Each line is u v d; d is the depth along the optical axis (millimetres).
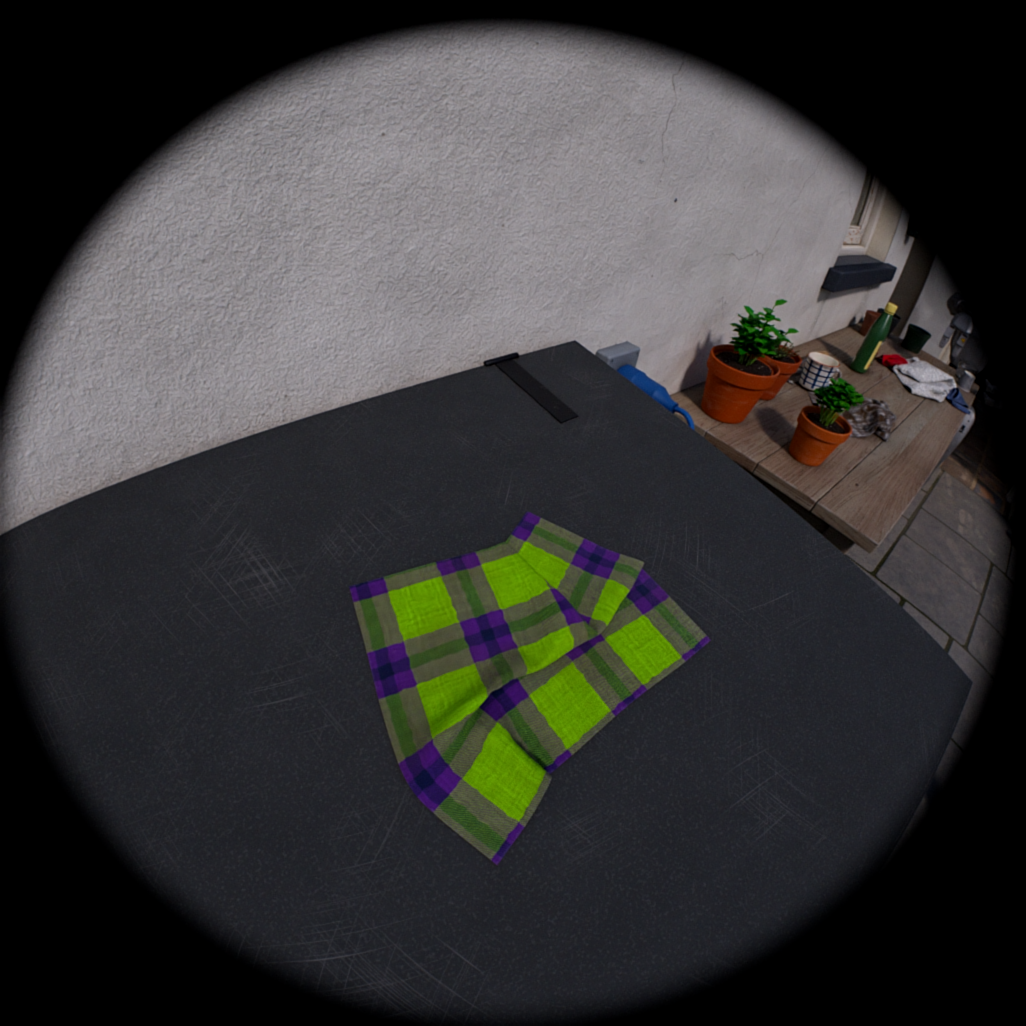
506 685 364
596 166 559
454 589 413
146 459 457
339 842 281
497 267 581
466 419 567
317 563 412
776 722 372
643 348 892
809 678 403
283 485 463
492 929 261
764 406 1077
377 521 450
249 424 514
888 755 360
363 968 236
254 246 398
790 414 1061
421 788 307
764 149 715
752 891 287
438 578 417
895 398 1203
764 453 932
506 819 303
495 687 343
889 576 1837
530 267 609
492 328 638
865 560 1896
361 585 402
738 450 933
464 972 242
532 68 424
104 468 433
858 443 998
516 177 511
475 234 529
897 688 405
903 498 864
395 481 487
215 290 401
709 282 884
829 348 1415
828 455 889
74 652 324
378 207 443
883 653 430
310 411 550
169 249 354
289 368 499
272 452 489
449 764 319
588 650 393
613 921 270
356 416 544
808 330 1382
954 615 1696
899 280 2349
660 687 381
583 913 272
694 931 268
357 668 357
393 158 418
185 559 394
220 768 296
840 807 329
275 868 264
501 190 510
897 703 395
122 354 384
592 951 257
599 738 348
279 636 364
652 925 270
